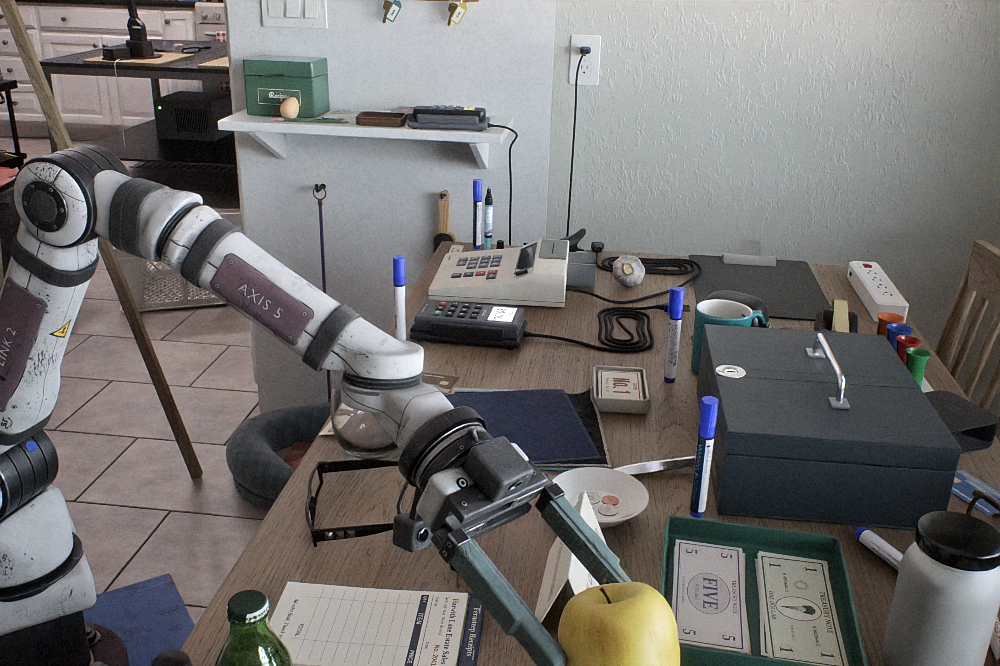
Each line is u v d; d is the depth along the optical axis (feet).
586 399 4.163
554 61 7.471
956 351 7.918
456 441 2.164
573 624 1.914
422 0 7.397
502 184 7.890
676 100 7.461
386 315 8.467
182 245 2.336
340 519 3.331
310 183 8.102
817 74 7.257
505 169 7.840
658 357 4.690
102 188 2.370
